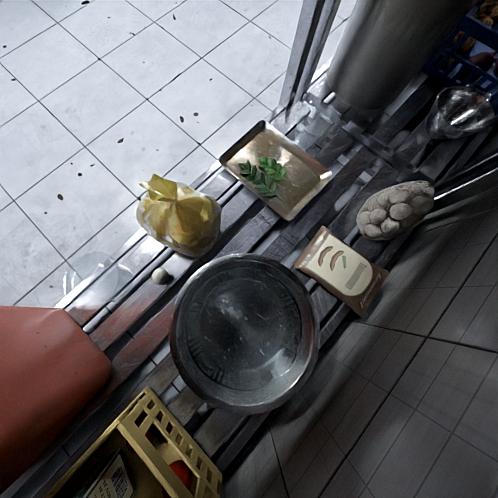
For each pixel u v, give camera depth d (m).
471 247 0.462
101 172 0.809
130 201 0.782
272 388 0.450
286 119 0.704
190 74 0.927
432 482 0.241
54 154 0.827
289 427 0.500
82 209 0.773
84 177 0.804
